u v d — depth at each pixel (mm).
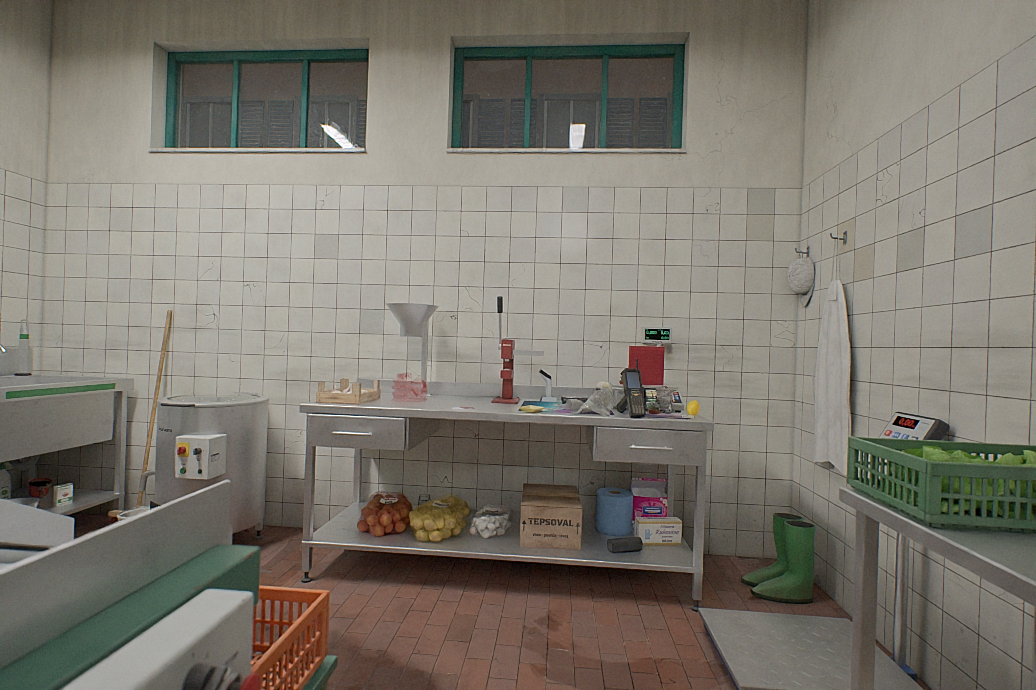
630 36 3011
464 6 3059
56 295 3268
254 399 2772
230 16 3182
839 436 2336
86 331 3250
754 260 2910
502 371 2730
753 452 2908
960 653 1668
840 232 2472
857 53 2388
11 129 3063
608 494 2679
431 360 3064
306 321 3129
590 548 2459
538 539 2446
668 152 2947
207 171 3191
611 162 2985
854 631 1362
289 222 3140
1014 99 1536
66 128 3271
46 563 503
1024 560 919
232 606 598
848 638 1938
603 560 2324
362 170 3109
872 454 1277
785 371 2895
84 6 3263
